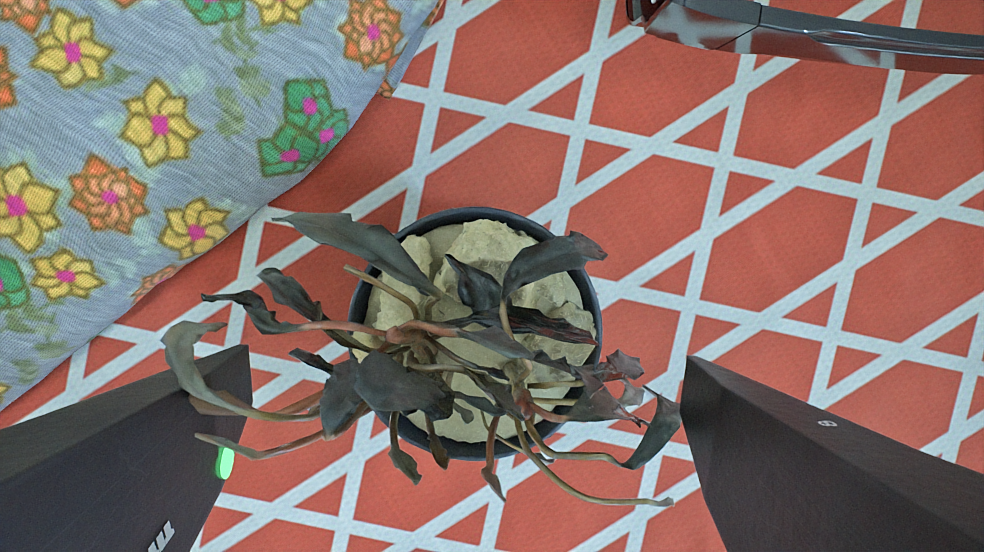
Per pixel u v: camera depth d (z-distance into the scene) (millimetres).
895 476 64
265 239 179
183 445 84
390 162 178
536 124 178
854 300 181
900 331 182
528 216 179
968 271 181
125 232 152
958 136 179
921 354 182
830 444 71
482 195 179
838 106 178
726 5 122
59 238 149
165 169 151
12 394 167
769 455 80
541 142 178
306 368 181
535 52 177
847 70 178
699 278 181
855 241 180
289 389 182
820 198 180
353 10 156
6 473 59
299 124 157
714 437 93
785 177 179
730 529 89
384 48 159
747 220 180
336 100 159
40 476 61
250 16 154
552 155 179
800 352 182
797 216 180
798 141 179
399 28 159
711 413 94
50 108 141
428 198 179
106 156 146
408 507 184
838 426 76
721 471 91
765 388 90
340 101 159
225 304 180
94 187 147
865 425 183
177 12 150
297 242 179
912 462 67
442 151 178
